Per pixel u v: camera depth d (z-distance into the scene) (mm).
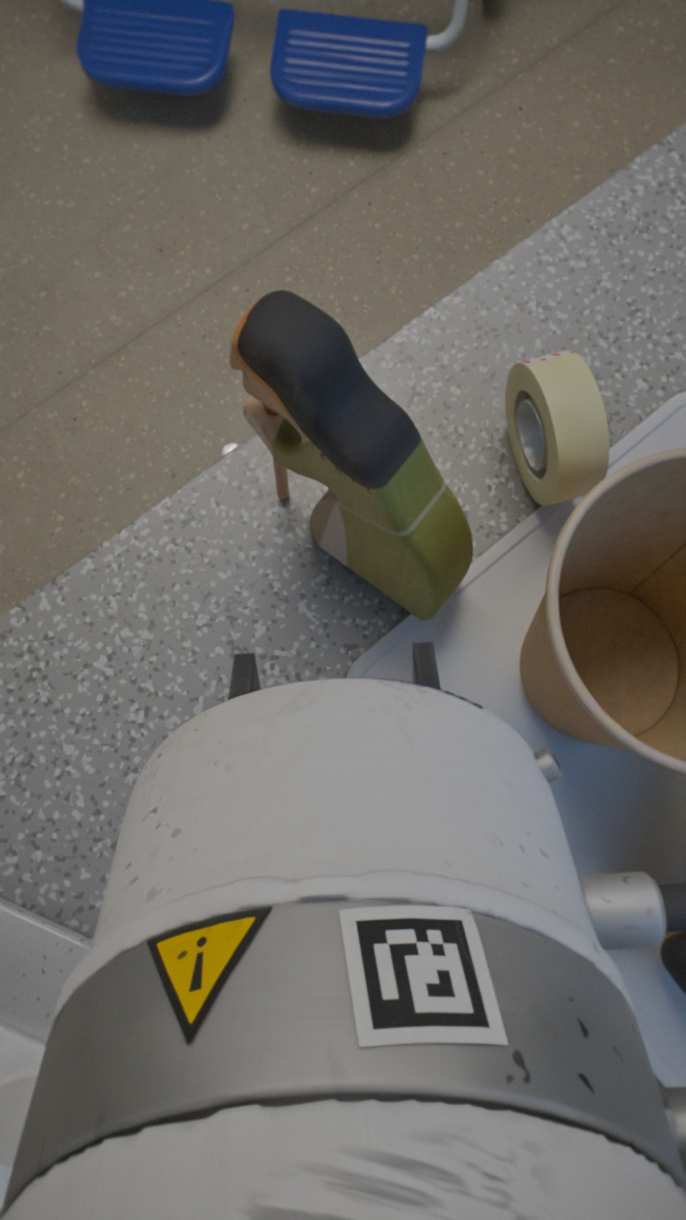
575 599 324
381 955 83
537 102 1446
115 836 316
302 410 236
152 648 331
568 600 324
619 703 316
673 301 361
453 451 347
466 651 329
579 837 314
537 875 114
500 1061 77
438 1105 73
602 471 303
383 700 135
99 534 1290
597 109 1443
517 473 345
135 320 1364
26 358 1350
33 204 1408
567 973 91
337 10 1486
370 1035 76
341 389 237
